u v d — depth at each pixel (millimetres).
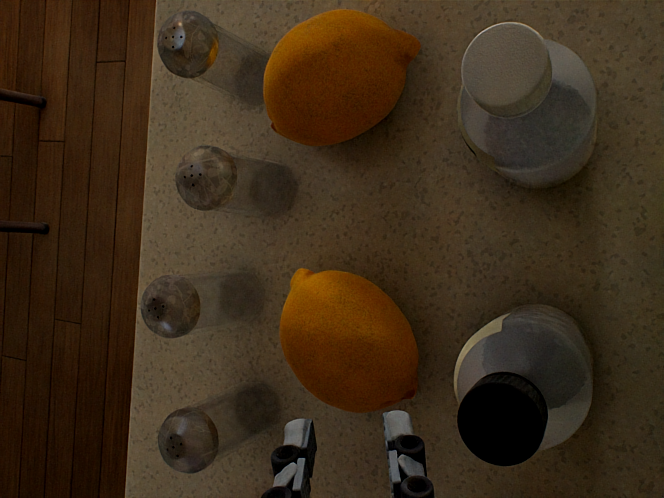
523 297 354
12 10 1806
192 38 339
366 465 395
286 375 418
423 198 378
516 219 355
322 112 337
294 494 234
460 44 367
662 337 325
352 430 399
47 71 1750
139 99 1615
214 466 444
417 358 346
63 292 1736
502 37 210
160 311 347
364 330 327
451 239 371
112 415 1667
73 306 1721
